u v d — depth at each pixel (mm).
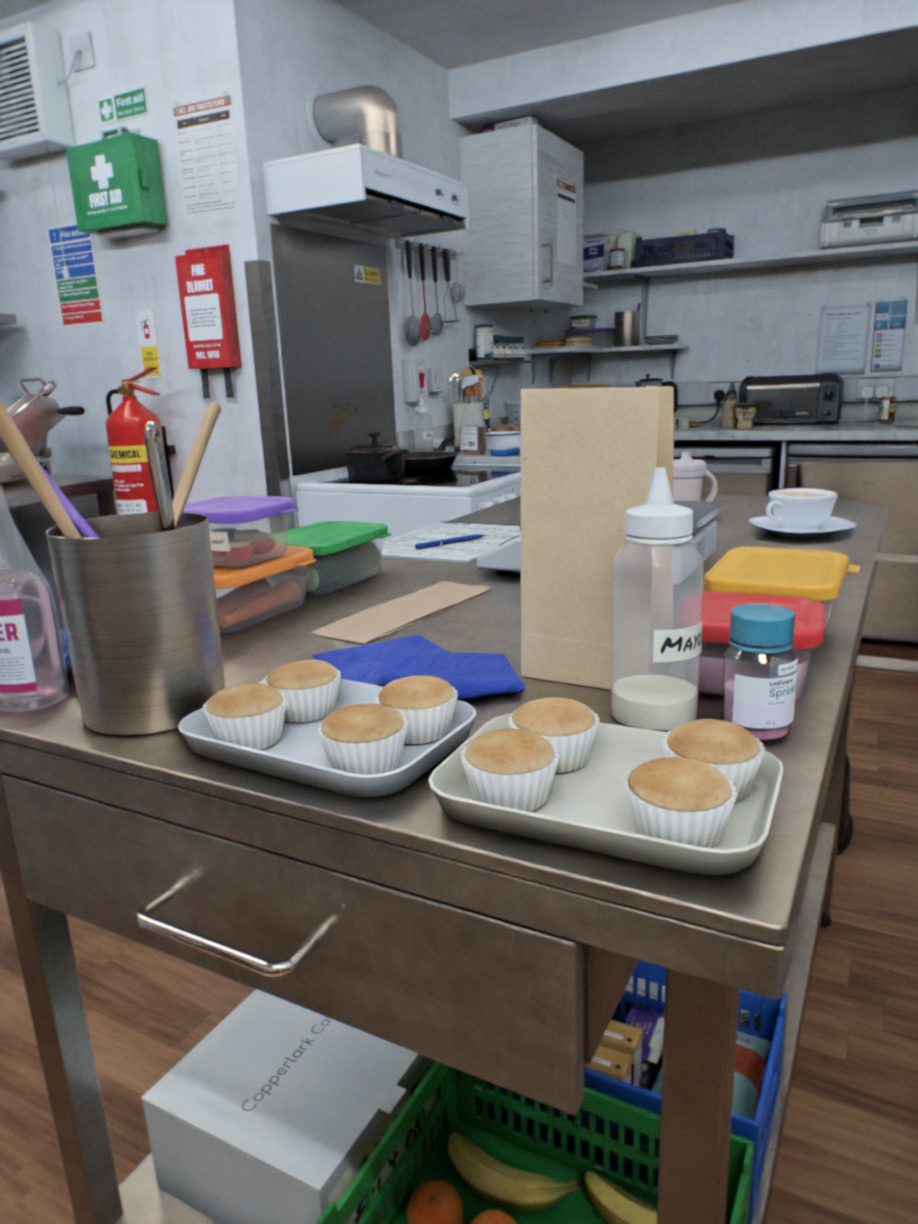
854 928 1790
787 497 1341
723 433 3570
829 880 1763
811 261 3730
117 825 668
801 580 816
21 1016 1632
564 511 719
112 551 635
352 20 2551
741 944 433
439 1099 1024
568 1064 511
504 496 2402
